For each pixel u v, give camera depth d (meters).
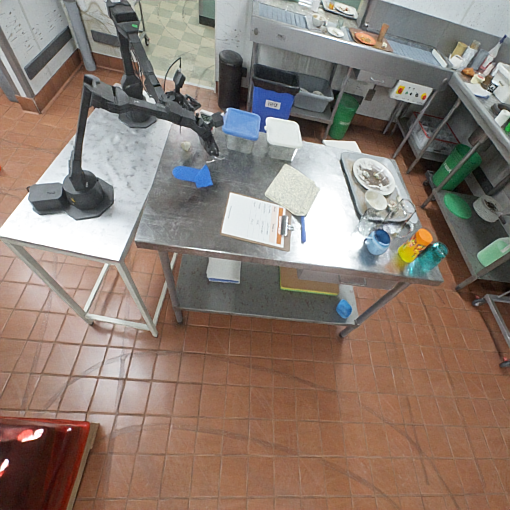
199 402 1.487
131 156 1.209
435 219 2.771
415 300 2.164
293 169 1.253
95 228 0.982
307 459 1.446
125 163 1.180
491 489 1.547
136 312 1.674
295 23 2.367
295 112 2.806
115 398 1.419
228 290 1.595
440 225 2.734
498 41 2.723
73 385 1.412
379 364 1.814
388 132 3.538
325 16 2.632
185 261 1.640
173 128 1.264
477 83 2.480
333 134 3.150
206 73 3.394
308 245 1.052
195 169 1.146
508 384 1.930
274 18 2.325
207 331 1.700
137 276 1.798
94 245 0.946
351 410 1.624
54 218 0.970
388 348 1.891
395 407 1.684
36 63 2.300
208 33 4.029
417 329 2.022
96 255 0.928
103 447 1.305
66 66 2.708
